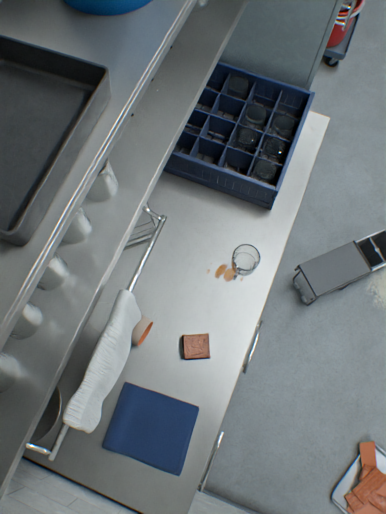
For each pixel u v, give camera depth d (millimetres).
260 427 1943
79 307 785
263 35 1271
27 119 586
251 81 1388
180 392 1136
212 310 1214
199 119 1376
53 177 519
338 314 2129
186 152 1395
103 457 1078
